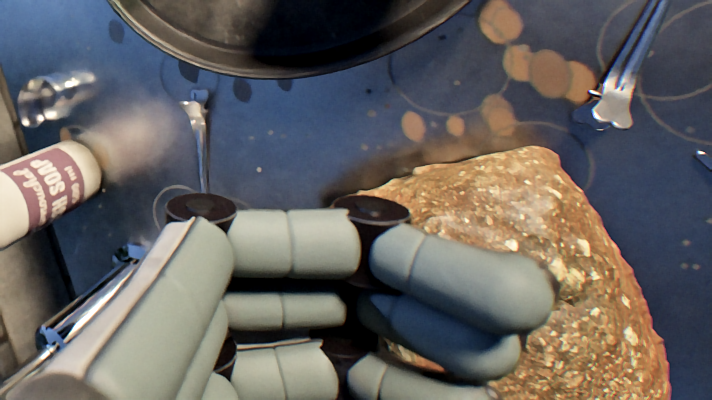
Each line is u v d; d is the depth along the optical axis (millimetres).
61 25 407
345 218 72
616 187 155
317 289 79
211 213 81
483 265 53
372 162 238
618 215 155
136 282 66
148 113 354
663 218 142
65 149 396
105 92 383
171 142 342
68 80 405
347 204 76
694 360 132
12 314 1287
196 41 307
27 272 1371
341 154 251
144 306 55
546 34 170
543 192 149
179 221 81
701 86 128
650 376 119
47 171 360
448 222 168
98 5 372
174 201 89
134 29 322
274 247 74
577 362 126
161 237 79
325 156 258
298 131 269
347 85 243
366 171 241
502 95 187
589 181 163
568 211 143
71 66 407
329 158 257
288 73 247
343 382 76
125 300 60
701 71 128
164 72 336
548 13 168
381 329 71
